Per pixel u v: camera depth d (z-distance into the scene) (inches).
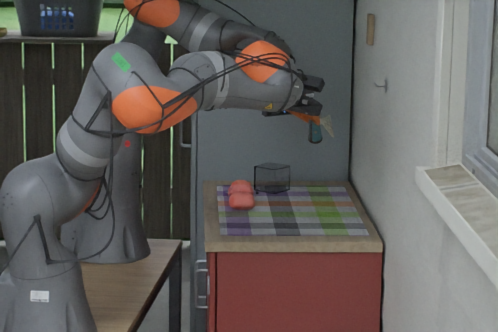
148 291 139.48
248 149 160.40
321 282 133.06
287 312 133.55
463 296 94.55
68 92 254.42
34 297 121.12
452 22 98.32
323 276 132.94
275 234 134.40
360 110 152.12
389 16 132.67
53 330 121.14
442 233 103.61
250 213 143.11
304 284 133.02
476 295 90.81
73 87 254.27
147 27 151.11
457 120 99.87
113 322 129.25
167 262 150.57
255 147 160.39
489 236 80.60
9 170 257.05
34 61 252.88
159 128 111.11
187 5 147.23
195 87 113.01
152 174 258.55
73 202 120.98
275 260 132.35
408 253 118.95
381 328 136.18
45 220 119.42
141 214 260.15
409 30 120.35
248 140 160.17
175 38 147.92
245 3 156.71
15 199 118.79
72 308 122.32
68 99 254.70
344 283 133.19
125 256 149.91
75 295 122.71
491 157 94.66
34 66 253.08
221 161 160.55
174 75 114.34
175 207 260.14
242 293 132.91
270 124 159.88
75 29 249.41
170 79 112.80
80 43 252.94
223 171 160.82
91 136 114.41
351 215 142.94
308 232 135.42
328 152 160.94
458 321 97.15
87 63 253.44
